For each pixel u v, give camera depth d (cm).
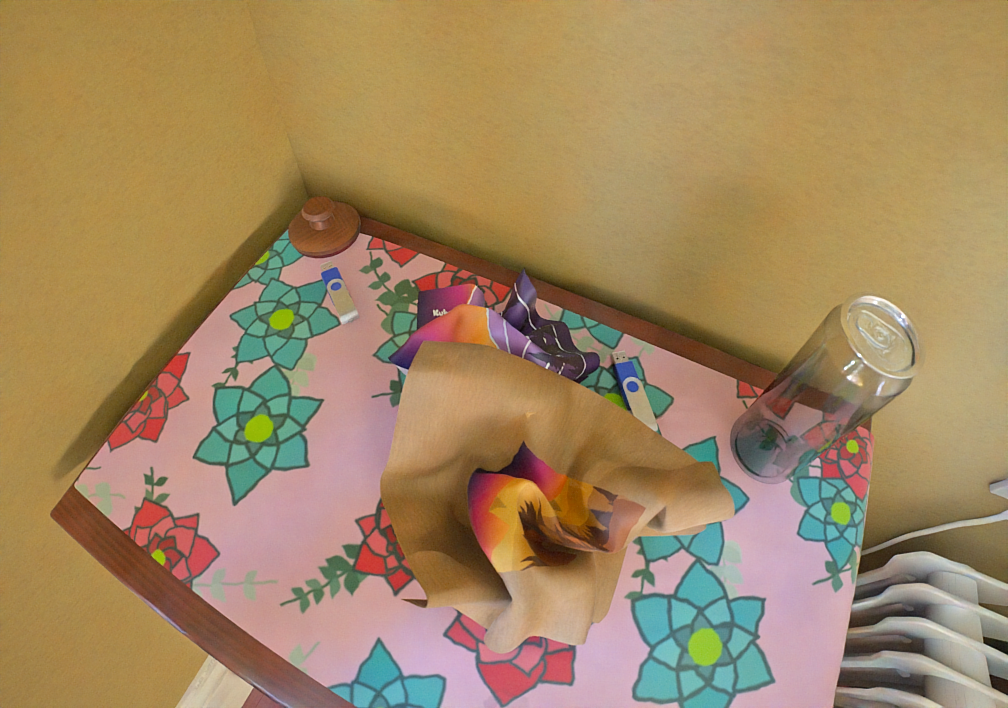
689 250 41.7
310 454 39.6
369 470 38.9
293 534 36.0
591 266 48.7
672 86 31.5
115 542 34.9
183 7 35.3
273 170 53.8
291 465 39.0
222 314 47.1
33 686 43.4
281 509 37.1
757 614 32.4
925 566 49.6
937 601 46.8
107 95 32.9
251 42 43.3
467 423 35.0
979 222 26.7
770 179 33.1
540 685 30.5
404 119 44.6
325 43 41.2
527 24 32.6
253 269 50.1
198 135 42.7
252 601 33.2
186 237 46.2
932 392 38.8
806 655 30.0
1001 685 61.5
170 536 35.4
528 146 41.1
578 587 29.2
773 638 31.2
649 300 48.6
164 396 42.1
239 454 39.4
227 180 48.3
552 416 35.0
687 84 30.9
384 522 36.7
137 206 39.6
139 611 55.7
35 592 40.5
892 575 55.0
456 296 45.0
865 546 64.9
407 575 34.6
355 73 42.6
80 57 29.9
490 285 48.9
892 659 45.3
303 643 31.8
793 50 25.7
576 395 37.2
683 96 31.7
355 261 50.6
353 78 43.2
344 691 30.1
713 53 28.4
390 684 30.5
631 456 33.8
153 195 40.8
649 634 32.2
